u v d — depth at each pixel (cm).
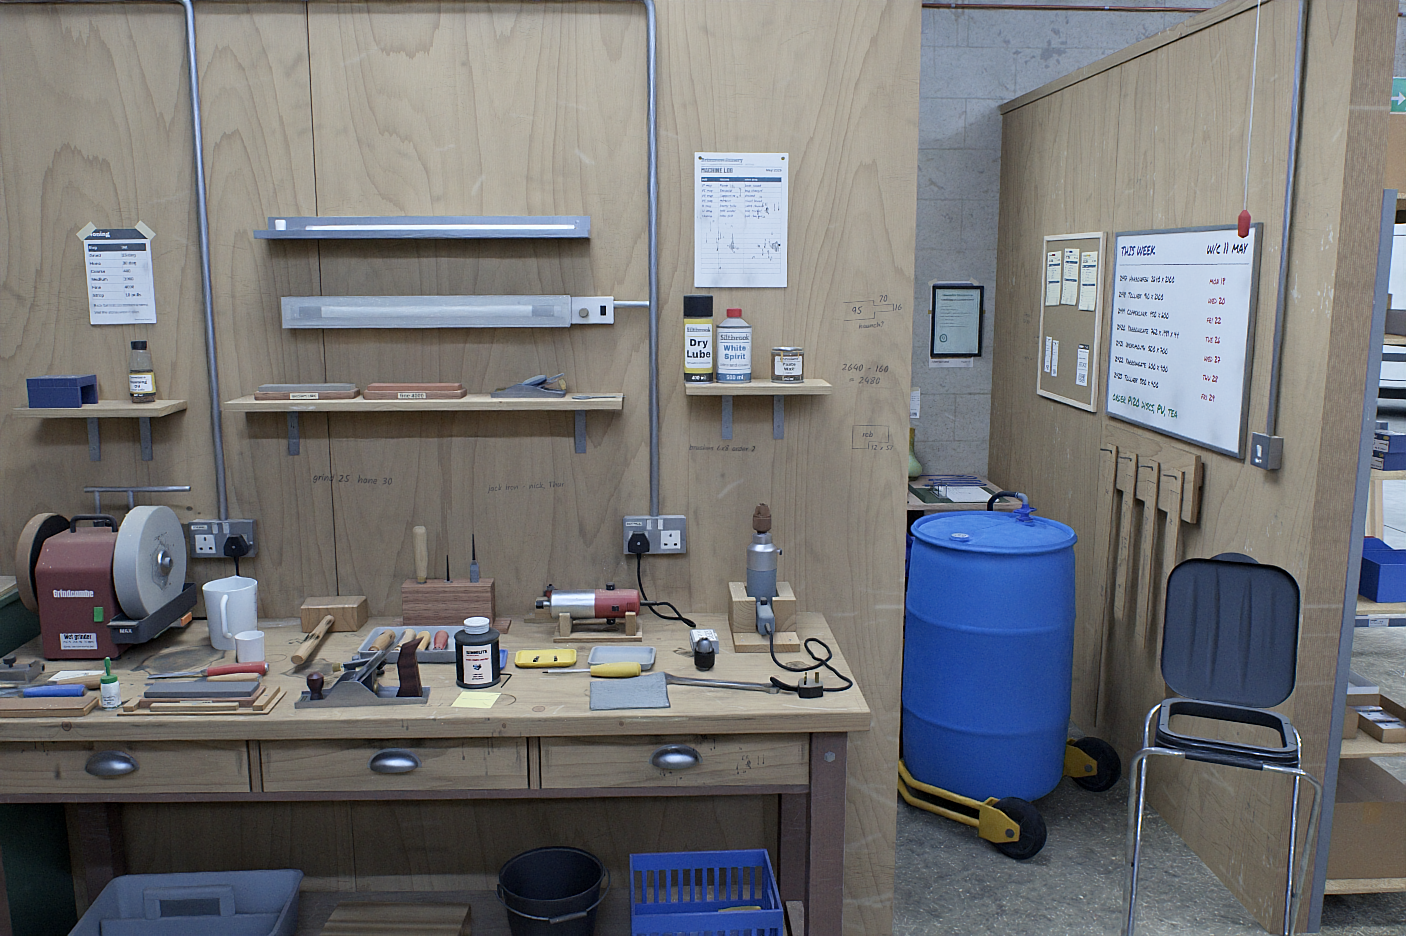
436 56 245.7
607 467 262.7
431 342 256.3
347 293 253.7
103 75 243.8
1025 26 503.9
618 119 249.4
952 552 337.1
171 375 255.4
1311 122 269.8
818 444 263.6
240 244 251.0
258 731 205.8
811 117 250.8
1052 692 339.7
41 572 231.7
